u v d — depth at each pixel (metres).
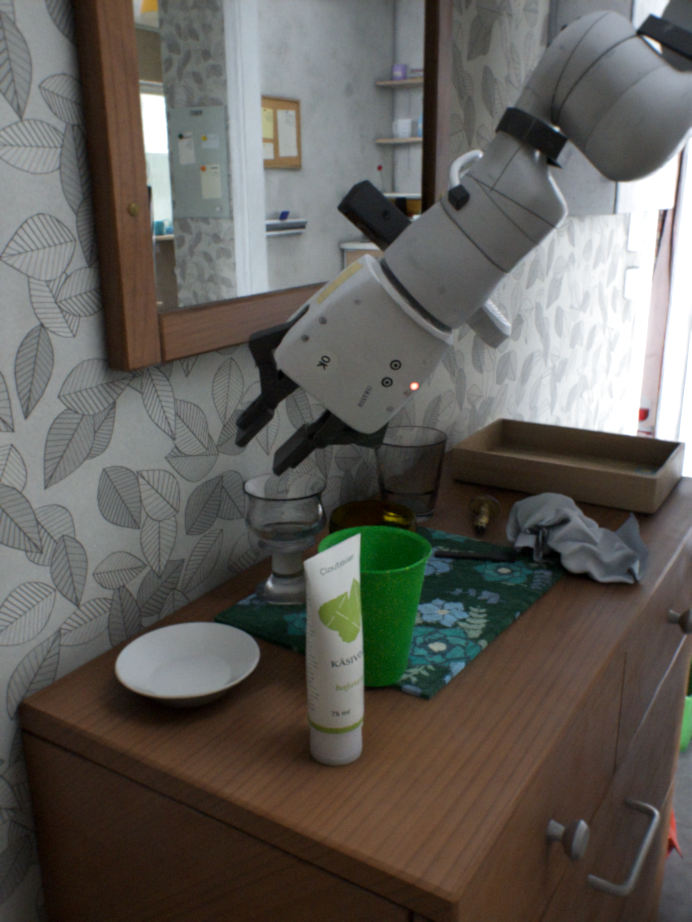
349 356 0.614
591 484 1.027
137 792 0.600
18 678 0.651
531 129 0.543
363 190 0.681
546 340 1.540
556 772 0.660
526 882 0.634
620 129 0.518
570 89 0.531
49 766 0.651
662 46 0.575
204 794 0.561
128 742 0.603
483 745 0.596
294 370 0.624
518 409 1.474
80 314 0.647
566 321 1.618
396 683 0.663
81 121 0.621
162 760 0.584
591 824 0.803
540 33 1.301
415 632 0.738
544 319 1.514
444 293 0.577
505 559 0.868
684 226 2.736
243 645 0.688
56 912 0.703
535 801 0.621
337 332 0.606
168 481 0.757
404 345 0.610
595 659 0.702
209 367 0.780
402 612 0.633
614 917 0.988
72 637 0.691
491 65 1.175
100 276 0.657
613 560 0.835
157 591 0.768
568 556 0.837
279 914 0.553
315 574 0.532
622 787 0.906
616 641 0.729
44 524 0.649
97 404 0.675
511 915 0.613
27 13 0.572
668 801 1.229
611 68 0.517
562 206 0.561
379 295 0.592
